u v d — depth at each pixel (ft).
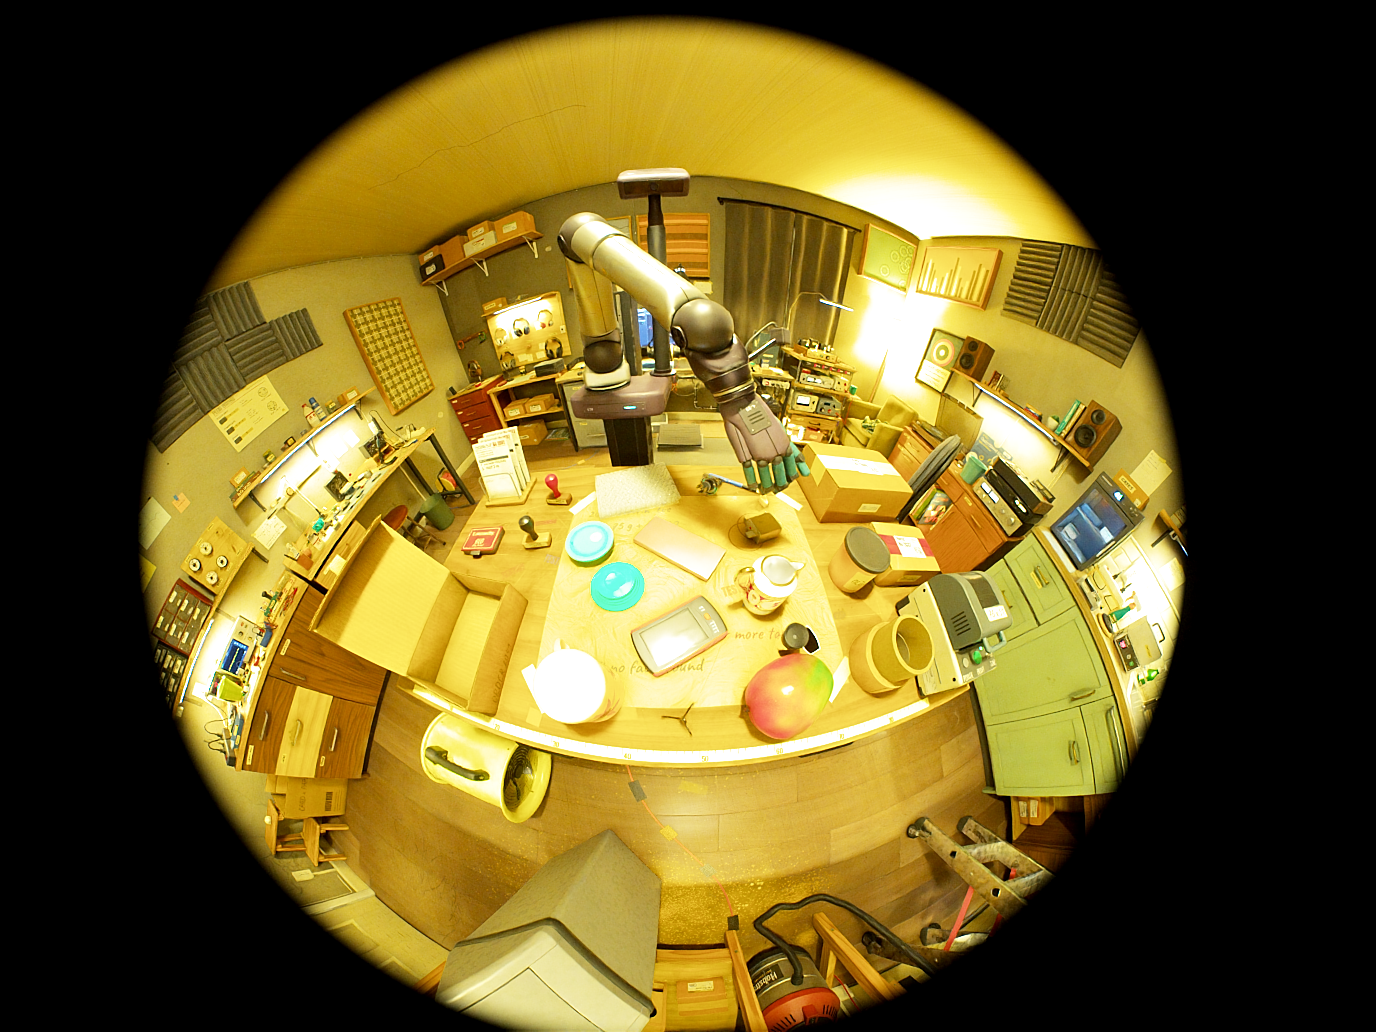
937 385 3.788
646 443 3.100
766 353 5.527
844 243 2.944
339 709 1.505
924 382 4.196
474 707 0.730
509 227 2.739
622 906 0.722
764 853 1.495
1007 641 1.596
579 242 0.720
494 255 3.567
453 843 1.235
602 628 1.169
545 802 2.062
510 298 4.787
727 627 1.148
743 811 1.988
